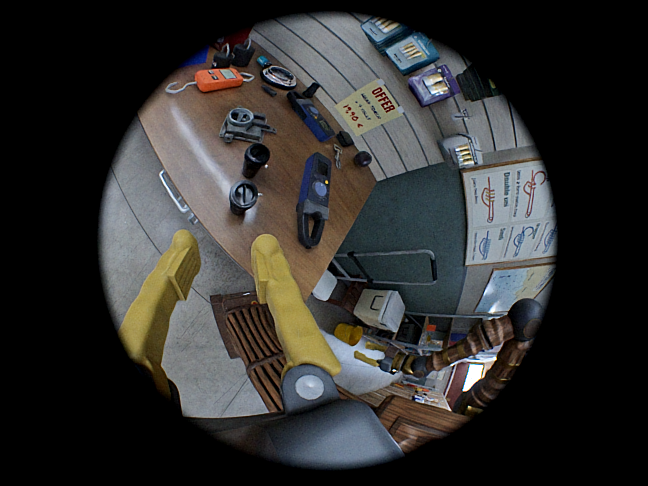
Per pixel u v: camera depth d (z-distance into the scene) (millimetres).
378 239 895
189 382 368
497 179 241
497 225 337
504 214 285
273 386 268
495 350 1086
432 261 547
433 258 541
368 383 2024
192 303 632
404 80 206
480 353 505
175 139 110
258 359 390
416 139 357
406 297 1255
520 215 217
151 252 447
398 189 584
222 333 653
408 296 1222
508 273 383
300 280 288
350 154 468
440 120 251
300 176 310
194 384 389
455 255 622
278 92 264
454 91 116
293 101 279
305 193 282
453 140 227
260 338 547
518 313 75
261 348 493
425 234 667
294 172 300
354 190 451
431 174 441
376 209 738
